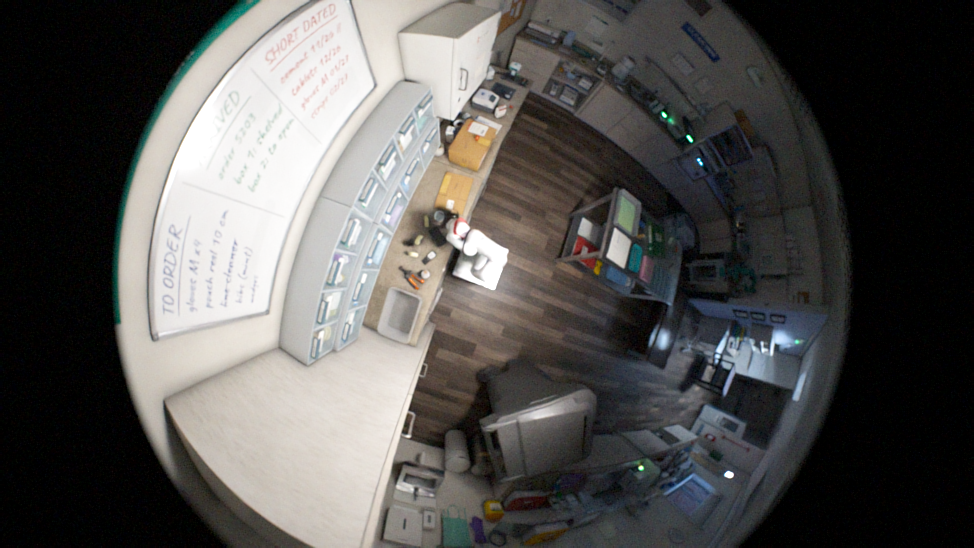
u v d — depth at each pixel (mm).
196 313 151
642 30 682
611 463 1683
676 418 3000
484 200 2214
